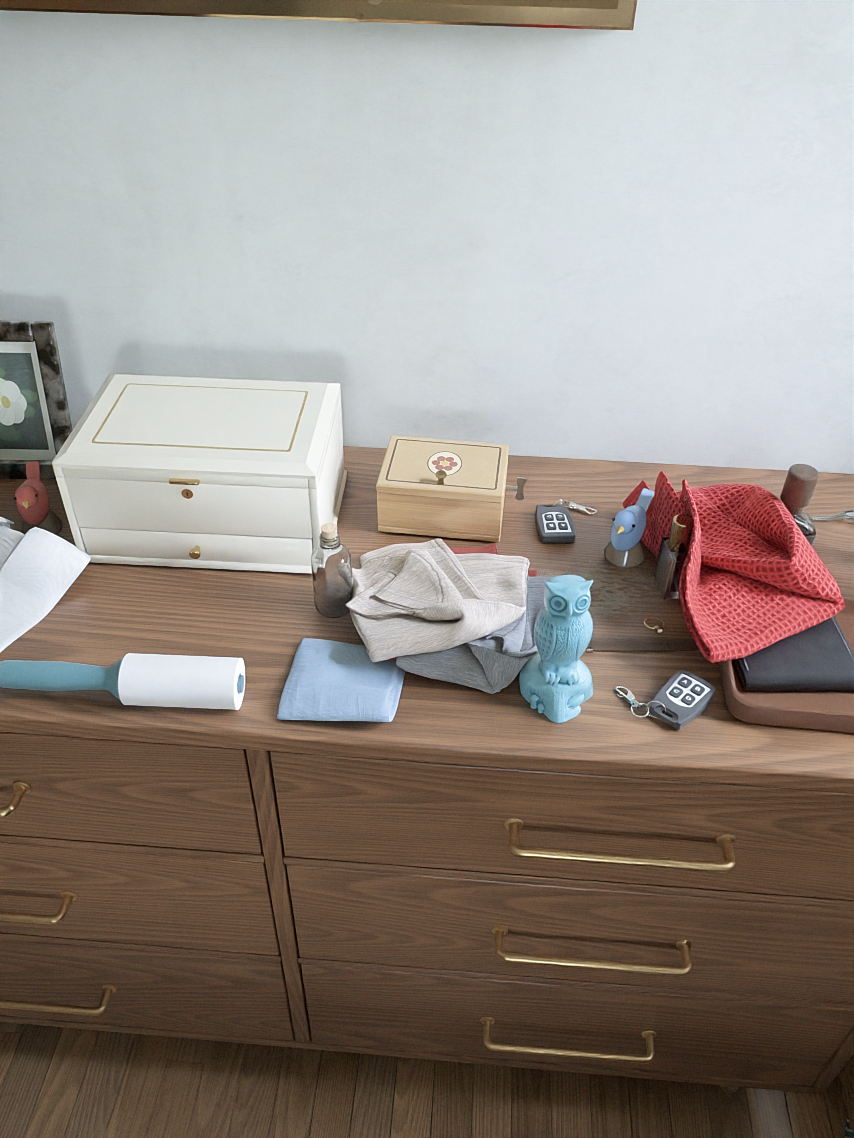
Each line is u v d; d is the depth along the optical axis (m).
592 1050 1.138
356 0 0.832
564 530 1.025
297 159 0.953
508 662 0.840
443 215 0.979
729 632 0.872
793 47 0.855
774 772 0.796
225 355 1.105
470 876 0.958
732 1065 1.195
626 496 1.095
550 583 0.766
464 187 0.958
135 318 1.083
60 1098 1.348
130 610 0.935
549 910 0.989
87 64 0.911
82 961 1.149
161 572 0.980
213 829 0.939
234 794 0.898
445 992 1.127
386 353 1.087
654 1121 1.336
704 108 0.893
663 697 0.841
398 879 0.973
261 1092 1.358
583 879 0.949
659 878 0.934
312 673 0.854
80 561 0.950
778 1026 1.117
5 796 0.930
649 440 1.135
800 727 0.827
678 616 0.940
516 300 1.033
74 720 0.827
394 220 0.986
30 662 0.832
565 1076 1.381
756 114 0.893
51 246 1.034
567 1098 1.358
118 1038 1.413
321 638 0.909
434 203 0.971
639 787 0.842
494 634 0.872
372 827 0.915
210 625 0.920
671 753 0.808
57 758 0.883
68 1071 1.376
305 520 0.935
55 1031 1.420
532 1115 1.340
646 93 0.889
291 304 1.057
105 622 0.922
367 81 0.901
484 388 1.107
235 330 1.083
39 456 1.093
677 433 1.126
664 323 1.037
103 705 0.840
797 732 0.827
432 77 0.894
